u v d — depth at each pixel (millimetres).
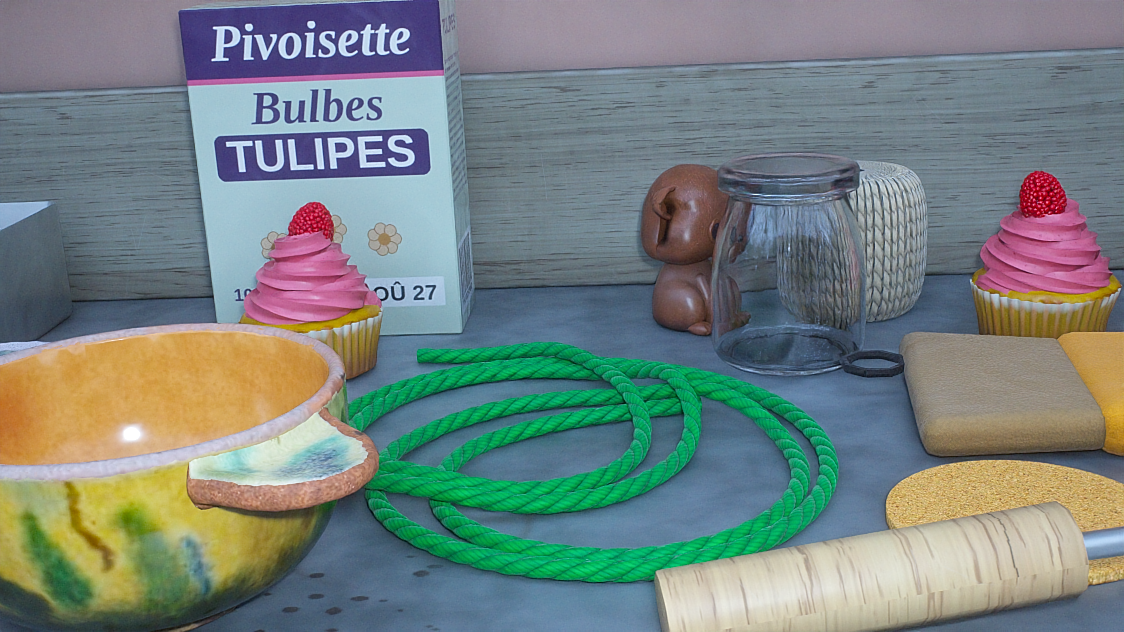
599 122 727
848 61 712
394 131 649
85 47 738
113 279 765
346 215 663
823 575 360
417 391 583
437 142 650
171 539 354
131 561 352
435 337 675
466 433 546
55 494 343
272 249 669
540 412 566
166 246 758
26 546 348
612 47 725
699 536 447
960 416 490
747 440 526
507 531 457
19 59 742
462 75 725
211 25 639
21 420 440
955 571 360
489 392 592
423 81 642
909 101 716
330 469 351
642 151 730
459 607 408
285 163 656
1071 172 722
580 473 481
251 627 402
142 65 739
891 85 714
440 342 666
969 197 729
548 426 538
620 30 722
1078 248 601
